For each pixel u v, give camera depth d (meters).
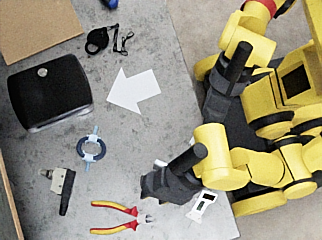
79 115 1.813
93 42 1.858
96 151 1.813
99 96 1.843
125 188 1.794
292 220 2.641
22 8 1.885
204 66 2.582
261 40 1.574
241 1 2.820
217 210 1.785
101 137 1.821
